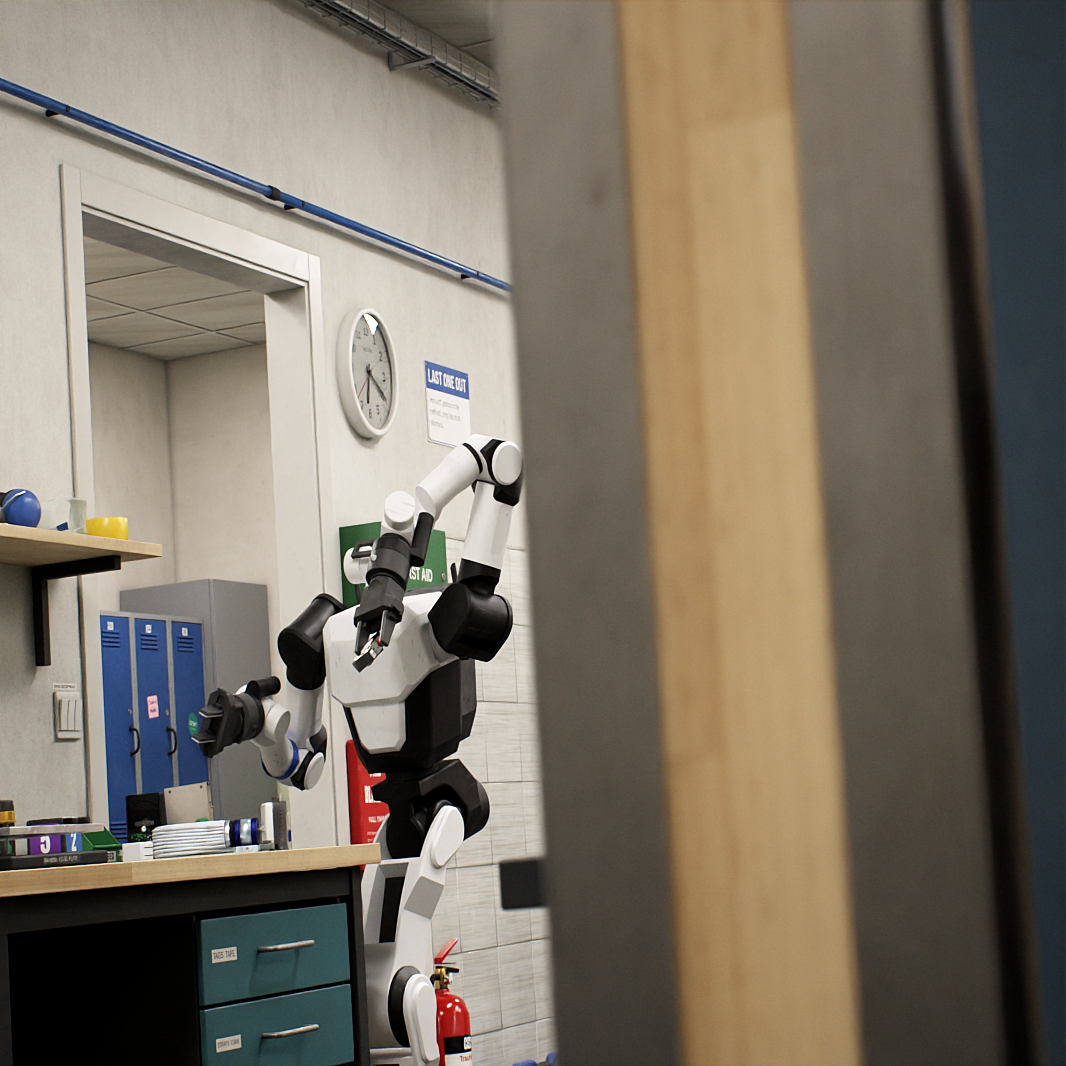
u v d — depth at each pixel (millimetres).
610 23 698
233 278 6642
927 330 656
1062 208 645
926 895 649
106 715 10691
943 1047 645
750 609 676
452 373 7622
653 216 693
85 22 5932
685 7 692
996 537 692
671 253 690
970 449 665
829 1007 661
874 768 656
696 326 686
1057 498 642
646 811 682
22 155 5647
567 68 703
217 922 4746
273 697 11901
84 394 5770
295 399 6803
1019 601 645
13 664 5449
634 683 685
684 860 680
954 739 648
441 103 7727
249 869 4806
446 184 7709
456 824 5574
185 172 6292
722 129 686
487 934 7511
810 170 672
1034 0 651
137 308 11062
